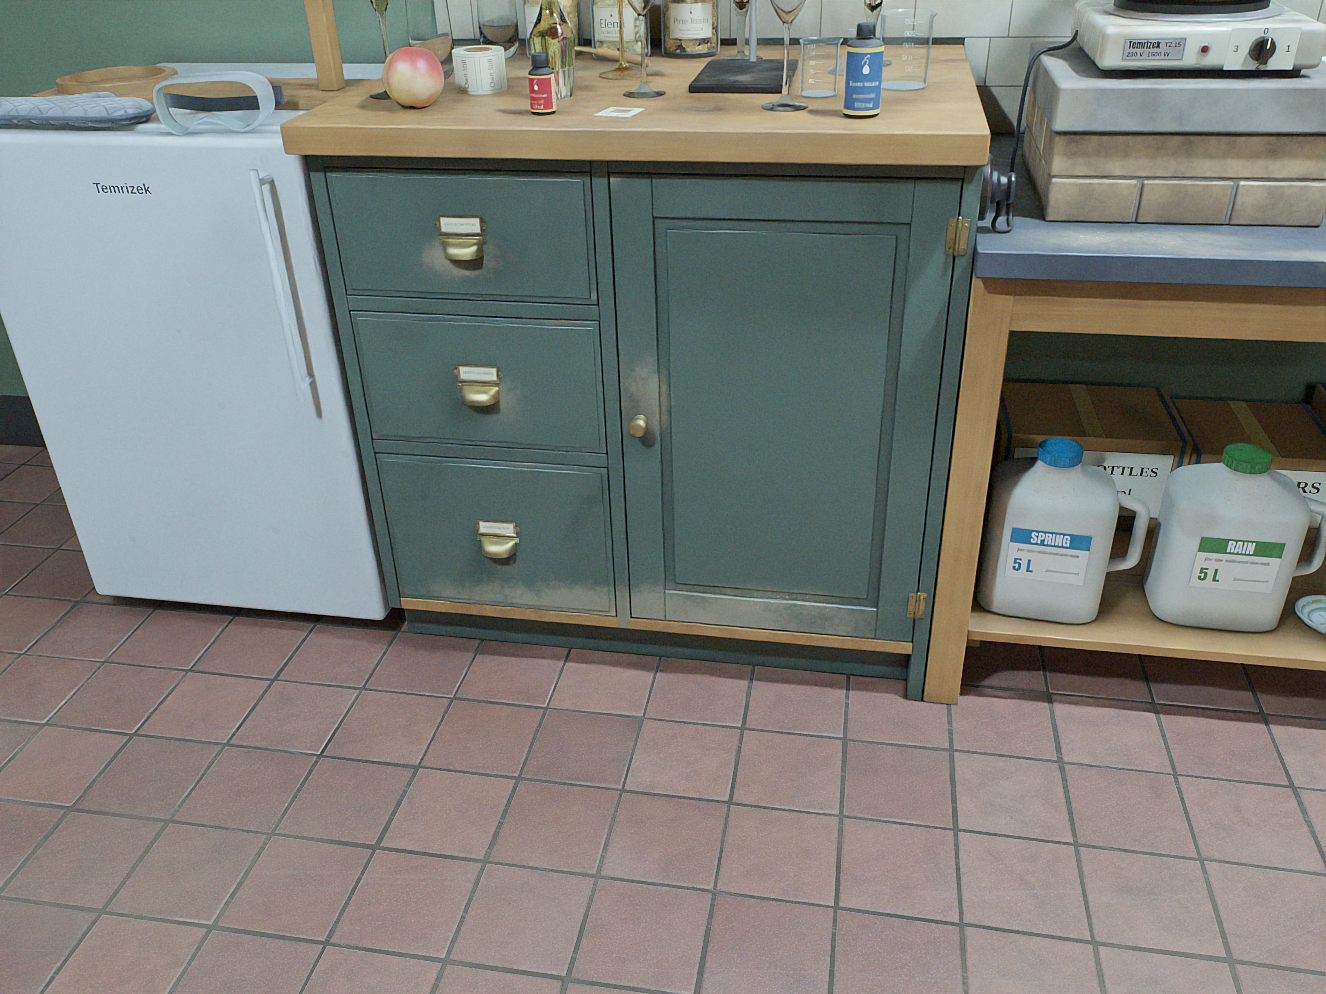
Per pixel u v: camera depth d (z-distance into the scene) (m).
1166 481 1.673
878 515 1.606
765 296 1.468
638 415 1.588
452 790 1.616
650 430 1.599
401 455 1.701
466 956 1.374
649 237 1.455
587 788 1.612
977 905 1.417
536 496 1.690
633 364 1.551
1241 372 2.005
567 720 1.738
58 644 1.948
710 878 1.465
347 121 1.436
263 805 1.603
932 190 1.359
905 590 1.654
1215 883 1.437
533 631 1.892
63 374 1.766
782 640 1.743
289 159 1.515
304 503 1.807
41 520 2.316
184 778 1.654
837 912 1.416
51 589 2.096
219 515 1.853
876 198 1.377
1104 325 1.403
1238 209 1.391
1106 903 1.415
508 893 1.454
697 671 1.832
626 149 1.368
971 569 1.614
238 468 1.796
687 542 1.686
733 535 1.664
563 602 1.782
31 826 1.583
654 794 1.600
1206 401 1.984
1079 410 1.923
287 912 1.440
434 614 1.914
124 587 1.976
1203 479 1.608
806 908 1.420
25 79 2.155
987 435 1.506
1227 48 1.328
